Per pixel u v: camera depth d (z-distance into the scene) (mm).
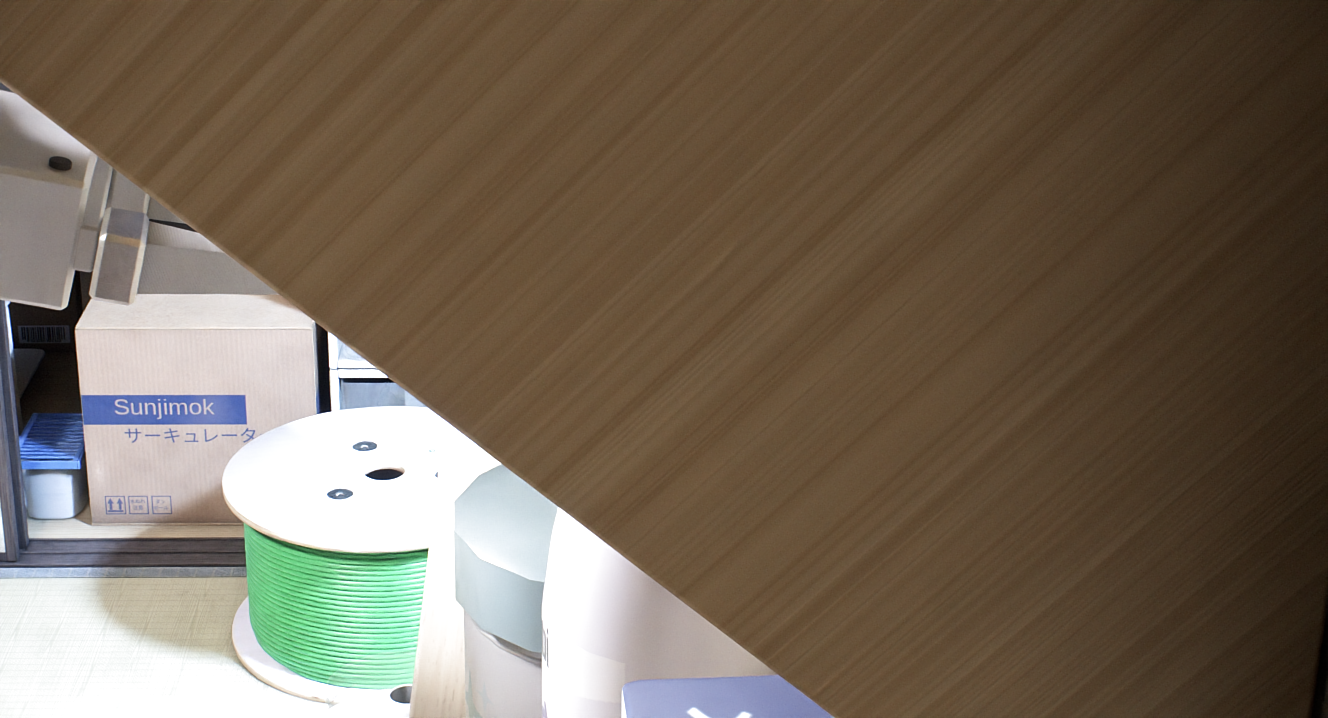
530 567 552
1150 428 233
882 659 242
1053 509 236
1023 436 233
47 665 2792
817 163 221
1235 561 240
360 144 218
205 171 219
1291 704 247
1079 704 245
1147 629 242
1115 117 221
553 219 222
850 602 240
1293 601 242
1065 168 222
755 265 225
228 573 3024
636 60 216
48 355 3717
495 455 232
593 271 224
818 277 226
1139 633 242
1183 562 239
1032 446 234
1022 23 217
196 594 2969
